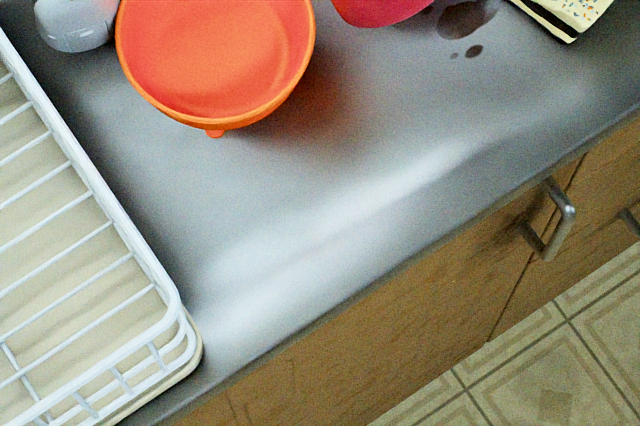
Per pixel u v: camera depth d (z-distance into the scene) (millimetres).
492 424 1633
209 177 881
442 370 1533
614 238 1459
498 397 1643
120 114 895
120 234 844
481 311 1326
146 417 834
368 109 895
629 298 1680
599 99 897
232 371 844
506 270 1205
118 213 750
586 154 983
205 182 880
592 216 1238
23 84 829
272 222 872
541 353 1660
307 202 876
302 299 857
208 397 854
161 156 886
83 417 830
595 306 1677
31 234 866
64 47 880
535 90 899
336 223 872
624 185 1198
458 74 903
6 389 836
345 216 873
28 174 878
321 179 881
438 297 1112
